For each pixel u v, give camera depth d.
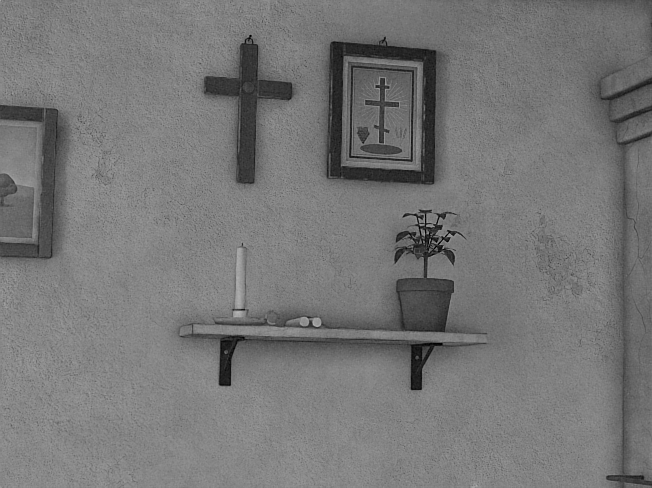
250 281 3.145
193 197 3.131
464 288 3.264
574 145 3.364
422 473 3.200
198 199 3.134
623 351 3.347
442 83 3.297
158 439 3.064
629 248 3.337
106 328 3.058
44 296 3.033
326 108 3.223
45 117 3.047
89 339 3.047
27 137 3.046
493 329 3.272
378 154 3.234
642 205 3.284
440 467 3.212
